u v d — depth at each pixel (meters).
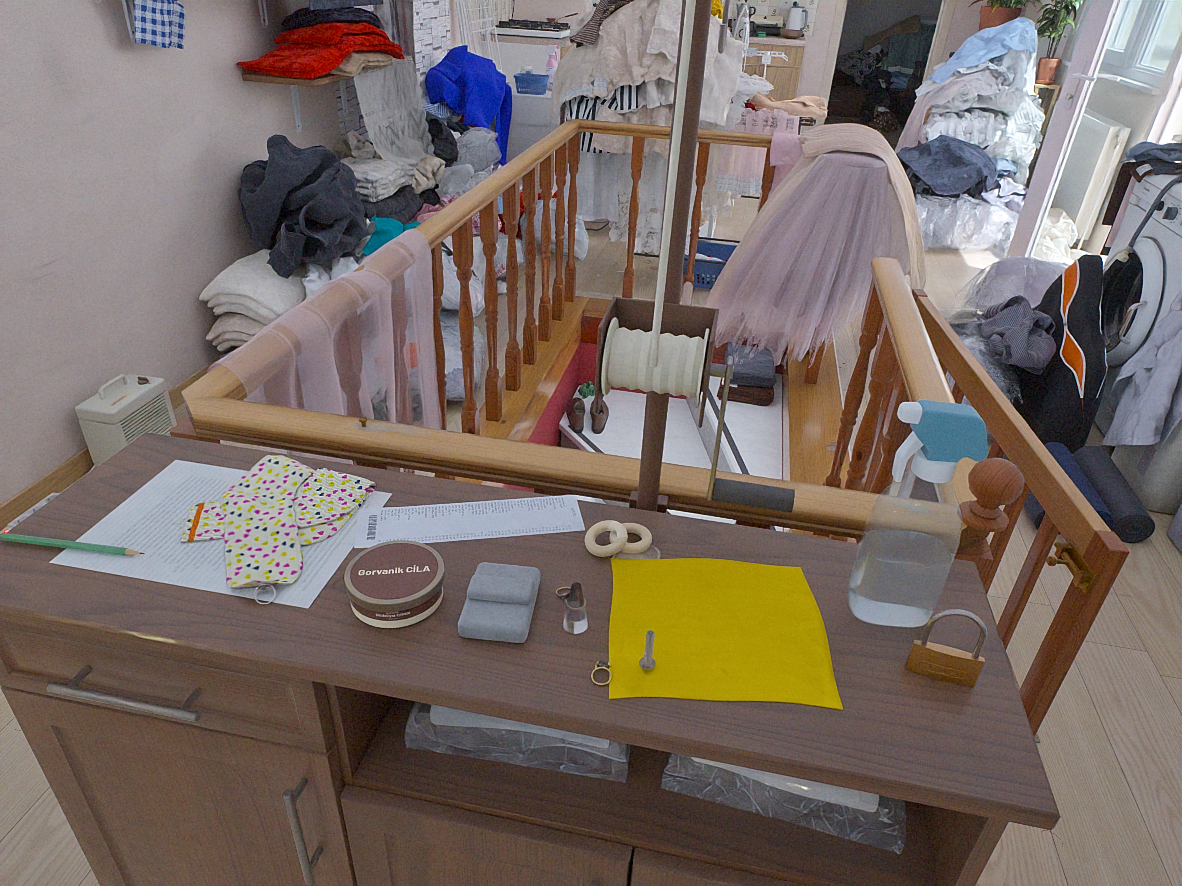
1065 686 1.853
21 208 2.074
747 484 0.893
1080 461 2.595
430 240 1.902
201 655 0.765
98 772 0.948
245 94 2.895
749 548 0.924
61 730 0.922
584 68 3.466
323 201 2.697
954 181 4.750
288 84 2.839
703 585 0.864
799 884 0.815
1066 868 1.474
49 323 2.207
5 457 2.132
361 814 0.880
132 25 2.343
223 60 2.754
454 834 0.864
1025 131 5.131
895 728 0.714
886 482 1.577
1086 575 1.084
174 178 2.601
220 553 0.872
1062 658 1.155
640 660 0.758
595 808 0.865
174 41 2.421
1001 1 5.809
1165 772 1.665
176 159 2.598
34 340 2.168
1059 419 2.738
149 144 2.474
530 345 3.119
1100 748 1.708
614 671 0.753
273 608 0.805
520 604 0.795
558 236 3.366
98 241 2.333
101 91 2.270
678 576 0.874
